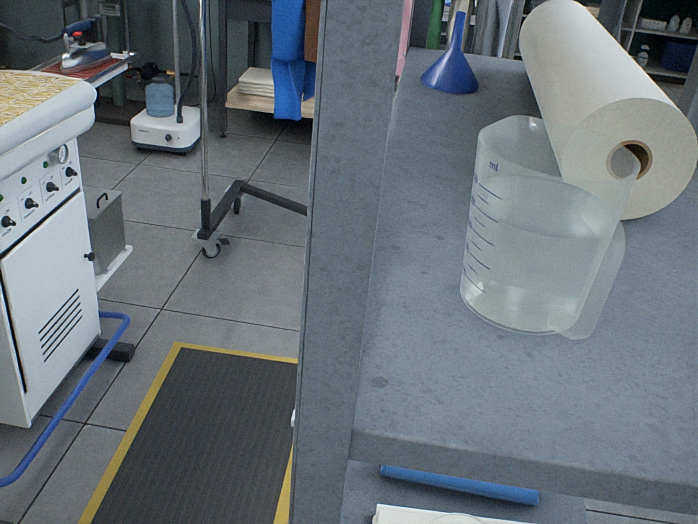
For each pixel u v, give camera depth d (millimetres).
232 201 2987
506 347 529
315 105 328
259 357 2273
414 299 575
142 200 3194
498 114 1037
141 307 2470
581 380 502
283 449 1930
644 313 589
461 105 1059
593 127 702
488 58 1345
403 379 485
